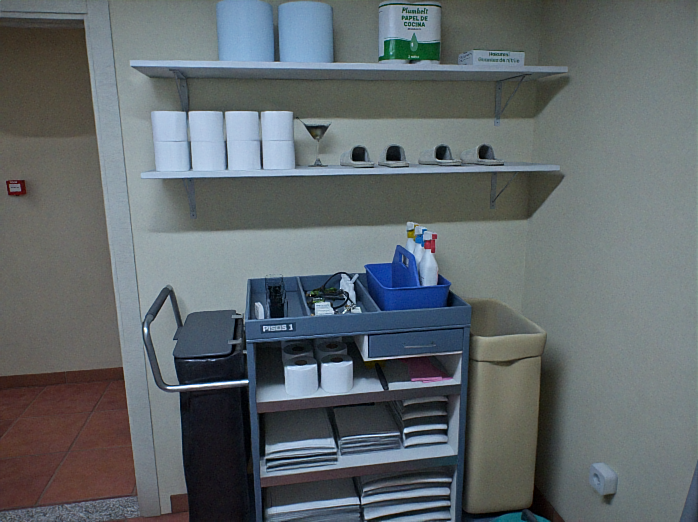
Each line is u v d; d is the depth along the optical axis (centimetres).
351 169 180.0
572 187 194.4
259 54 172.8
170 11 186.6
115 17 184.0
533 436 190.9
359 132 207.5
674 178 146.5
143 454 220.3
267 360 202.2
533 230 223.7
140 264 204.1
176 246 204.9
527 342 180.5
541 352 184.6
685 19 140.3
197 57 191.4
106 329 350.8
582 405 194.5
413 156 213.4
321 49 175.7
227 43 171.3
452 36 205.5
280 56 180.1
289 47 175.3
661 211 151.8
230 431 169.6
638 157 160.0
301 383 172.0
